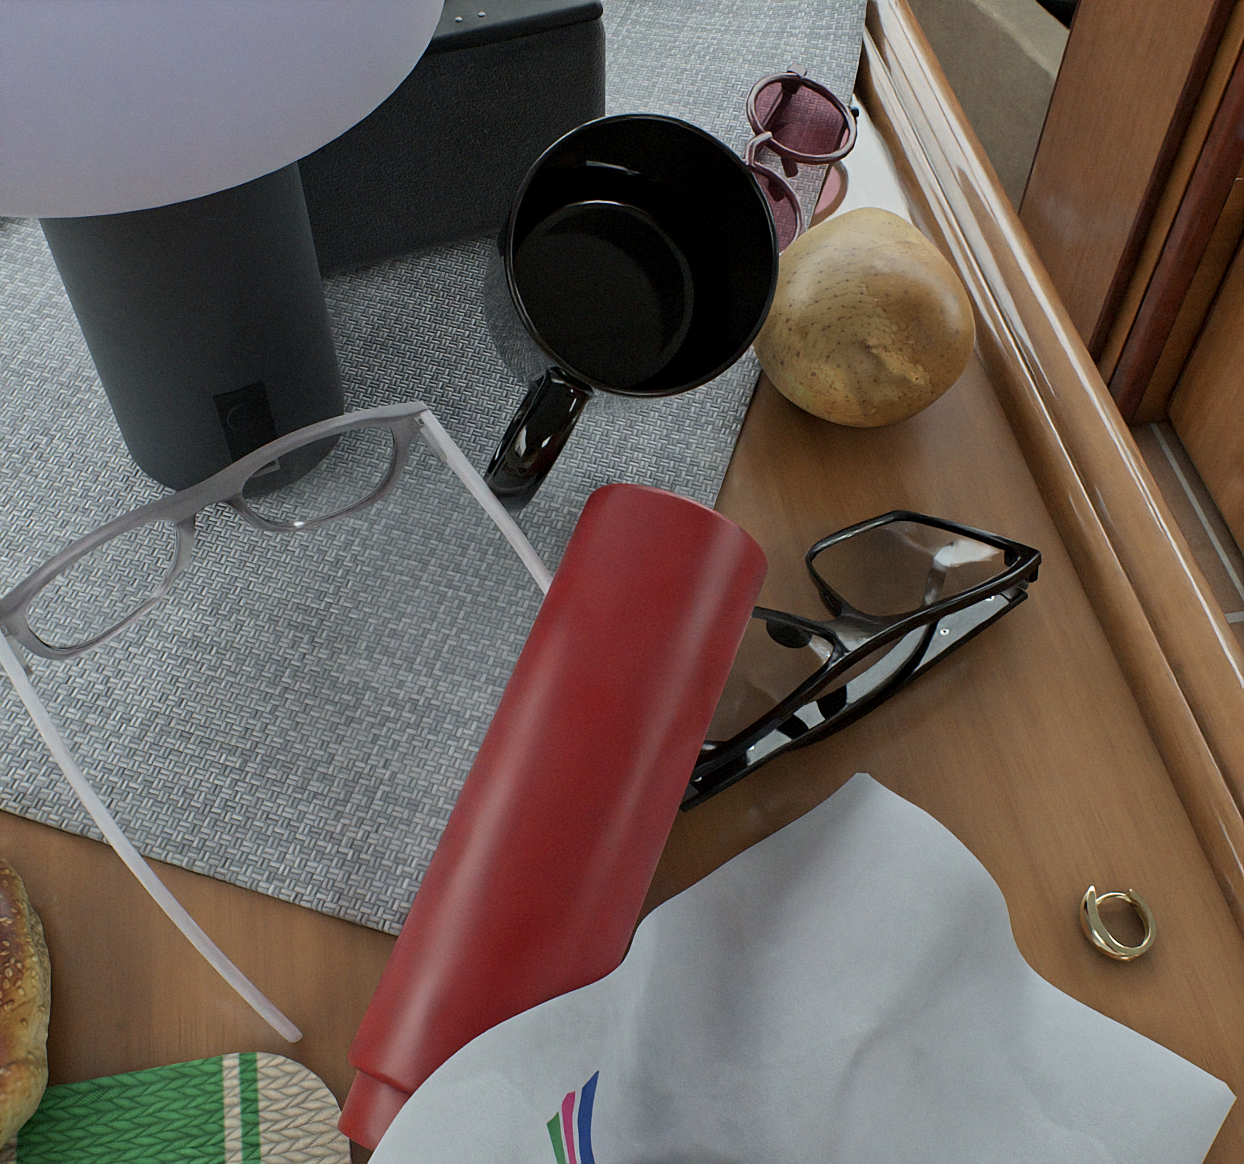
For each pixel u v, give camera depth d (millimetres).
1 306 557
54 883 422
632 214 504
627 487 393
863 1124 374
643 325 507
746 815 438
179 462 488
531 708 372
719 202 455
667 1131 375
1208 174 1481
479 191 558
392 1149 329
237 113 332
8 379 535
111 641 468
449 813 435
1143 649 463
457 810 374
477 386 537
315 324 478
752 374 542
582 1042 354
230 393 463
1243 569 1662
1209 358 1649
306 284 464
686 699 378
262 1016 386
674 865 428
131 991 403
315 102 344
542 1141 330
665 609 378
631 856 365
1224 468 1651
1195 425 1700
